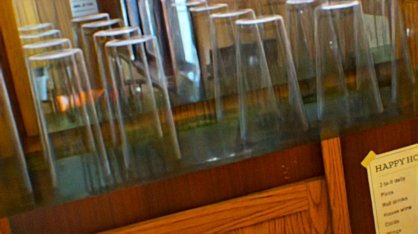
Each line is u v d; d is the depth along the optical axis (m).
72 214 1.430
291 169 1.578
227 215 1.513
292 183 1.571
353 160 1.628
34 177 1.119
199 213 1.490
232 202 1.512
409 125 1.662
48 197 1.408
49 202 1.410
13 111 1.089
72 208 1.428
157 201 1.486
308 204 1.576
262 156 1.549
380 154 1.649
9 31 1.061
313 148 1.587
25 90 1.084
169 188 1.490
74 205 1.428
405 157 1.673
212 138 1.207
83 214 1.438
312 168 1.596
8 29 1.060
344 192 1.581
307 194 1.569
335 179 1.568
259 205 1.534
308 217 1.587
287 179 1.579
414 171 1.689
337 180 1.570
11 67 1.071
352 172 1.633
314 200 1.577
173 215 1.483
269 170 1.560
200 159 1.501
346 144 1.614
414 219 1.714
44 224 1.415
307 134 1.576
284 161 1.569
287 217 1.569
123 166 1.164
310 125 1.266
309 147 1.584
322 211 1.589
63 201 1.419
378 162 1.650
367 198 1.659
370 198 1.662
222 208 1.506
